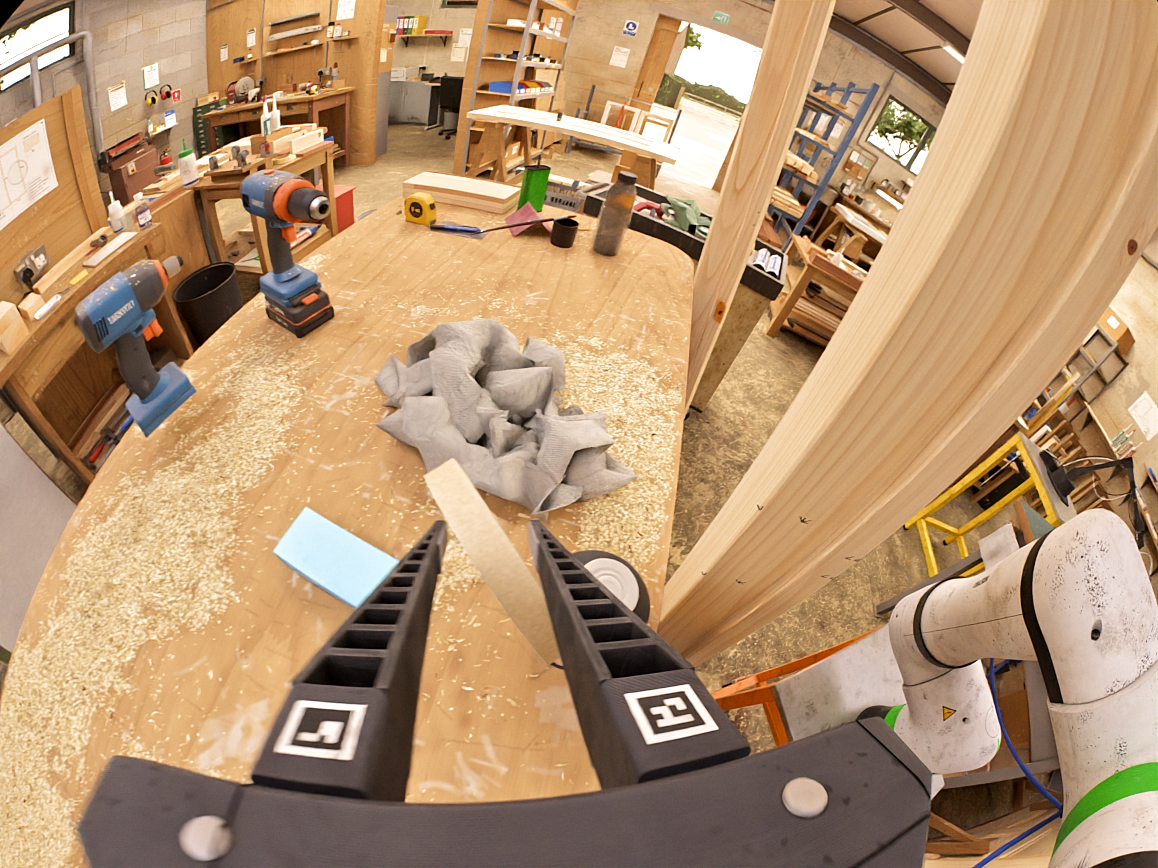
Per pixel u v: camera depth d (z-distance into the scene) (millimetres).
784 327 2723
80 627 231
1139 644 93
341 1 1509
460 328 483
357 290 621
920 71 2363
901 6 1226
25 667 158
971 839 747
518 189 911
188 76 1523
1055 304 85
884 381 155
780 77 453
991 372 126
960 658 340
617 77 3770
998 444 1926
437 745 325
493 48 2269
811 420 202
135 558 302
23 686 144
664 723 61
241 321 526
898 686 648
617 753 61
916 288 118
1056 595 159
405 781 64
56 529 721
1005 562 249
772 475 241
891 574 1768
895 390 157
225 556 350
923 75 2389
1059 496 1102
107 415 927
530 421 527
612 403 601
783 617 1497
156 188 930
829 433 188
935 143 92
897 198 4025
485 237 804
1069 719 129
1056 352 97
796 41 383
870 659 668
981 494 2301
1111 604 117
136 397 323
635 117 4072
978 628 273
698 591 359
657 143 2477
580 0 2843
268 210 362
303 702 54
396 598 103
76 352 728
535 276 749
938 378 143
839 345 181
